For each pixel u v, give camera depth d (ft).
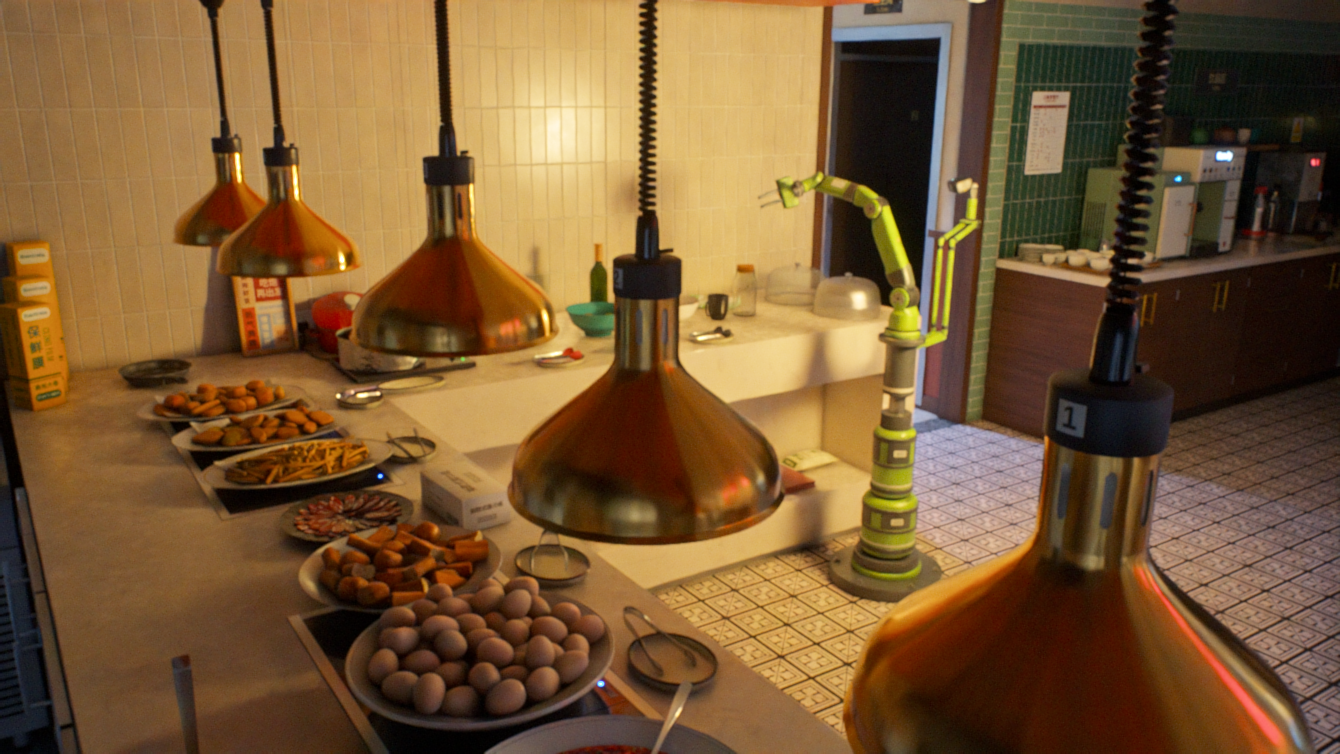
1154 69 1.979
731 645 11.566
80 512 7.487
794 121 15.408
